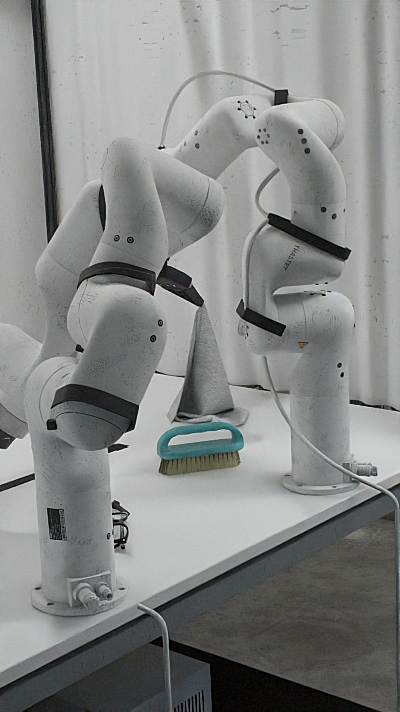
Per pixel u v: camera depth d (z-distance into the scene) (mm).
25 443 2307
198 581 1669
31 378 1538
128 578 1655
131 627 1589
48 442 1533
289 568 3949
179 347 2775
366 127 2357
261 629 3521
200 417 2388
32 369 1692
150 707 2222
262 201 2547
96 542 1548
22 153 2883
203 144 1965
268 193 2533
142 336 1448
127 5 2694
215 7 2528
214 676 2752
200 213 1593
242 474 2070
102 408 1431
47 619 1539
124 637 1580
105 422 1445
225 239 2622
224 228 2619
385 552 4048
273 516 1865
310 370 1930
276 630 3511
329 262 1883
